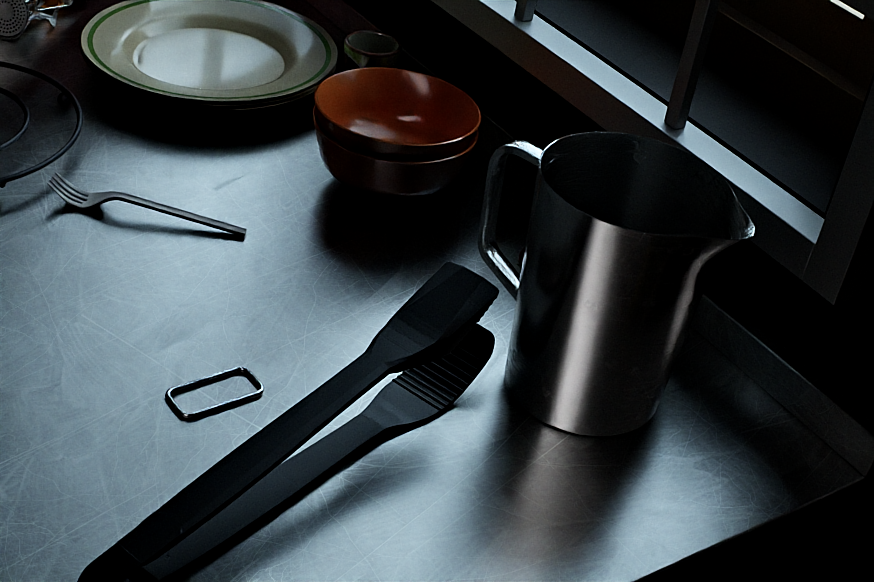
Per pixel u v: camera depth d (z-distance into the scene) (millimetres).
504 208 998
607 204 816
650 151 794
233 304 843
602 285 721
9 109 1006
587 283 724
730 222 745
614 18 1013
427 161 925
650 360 758
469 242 950
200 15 1160
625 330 737
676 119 865
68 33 1134
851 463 804
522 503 732
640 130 882
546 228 731
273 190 967
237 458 669
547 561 698
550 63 948
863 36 863
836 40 883
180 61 1099
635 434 799
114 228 892
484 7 1000
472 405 797
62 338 785
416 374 806
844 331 808
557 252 728
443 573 679
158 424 737
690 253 710
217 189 955
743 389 855
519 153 777
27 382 747
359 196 979
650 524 734
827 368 827
